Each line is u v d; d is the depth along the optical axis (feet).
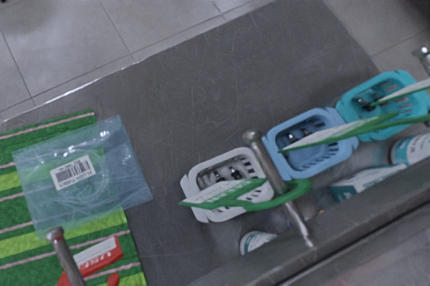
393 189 0.490
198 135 2.036
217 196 0.707
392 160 1.968
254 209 0.492
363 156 1.995
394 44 5.292
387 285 0.407
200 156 2.000
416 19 5.416
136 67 2.167
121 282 1.791
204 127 2.051
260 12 2.281
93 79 5.144
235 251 1.846
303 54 2.189
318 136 0.845
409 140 1.917
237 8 5.497
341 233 0.431
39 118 2.071
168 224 1.889
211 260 1.834
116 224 1.877
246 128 2.048
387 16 5.436
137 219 1.898
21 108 5.015
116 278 0.470
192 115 2.073
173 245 1.857
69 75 5.165
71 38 5.348
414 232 0.389
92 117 2.056
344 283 0.372
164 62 2.177
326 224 0.479
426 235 0.386
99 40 5.336
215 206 0.638
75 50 5.287
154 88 2.125
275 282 0.414
